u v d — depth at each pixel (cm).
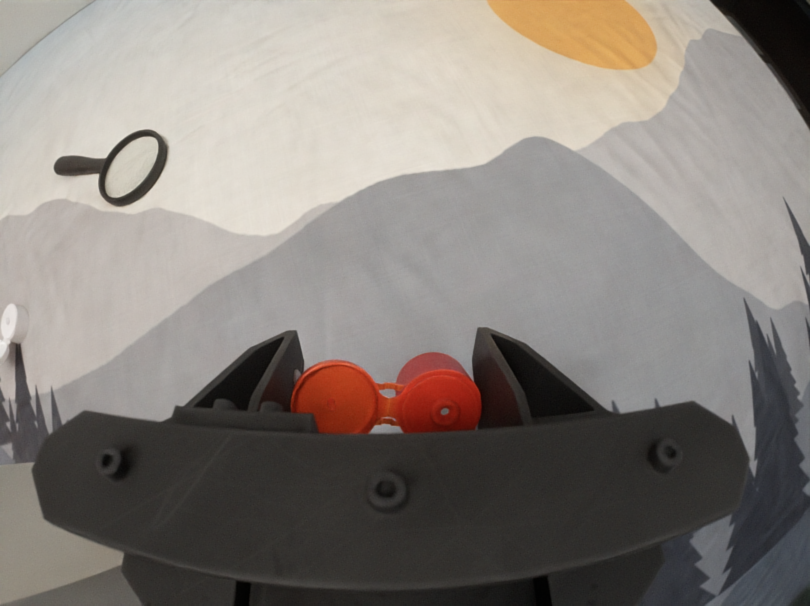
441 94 32.7
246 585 6.2
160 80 35.8
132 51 38.2
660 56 34.3
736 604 19.7
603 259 28.6
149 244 30.5
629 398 26.0
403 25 35.4
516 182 30.3
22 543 9.4
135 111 34.8
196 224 30.7
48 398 27.5
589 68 33.5
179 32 38.1
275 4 37.8
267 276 29.3
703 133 31.5
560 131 31.5
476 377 12.0
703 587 21.0
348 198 30.5
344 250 29.5
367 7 36.6
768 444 23.7
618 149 30.9
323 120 32.5
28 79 41.4
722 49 35.5
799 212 29.1
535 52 34.0
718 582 20.9
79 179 33.2
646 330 27.1
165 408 27.1
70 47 41.6
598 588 5.5
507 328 27.6
